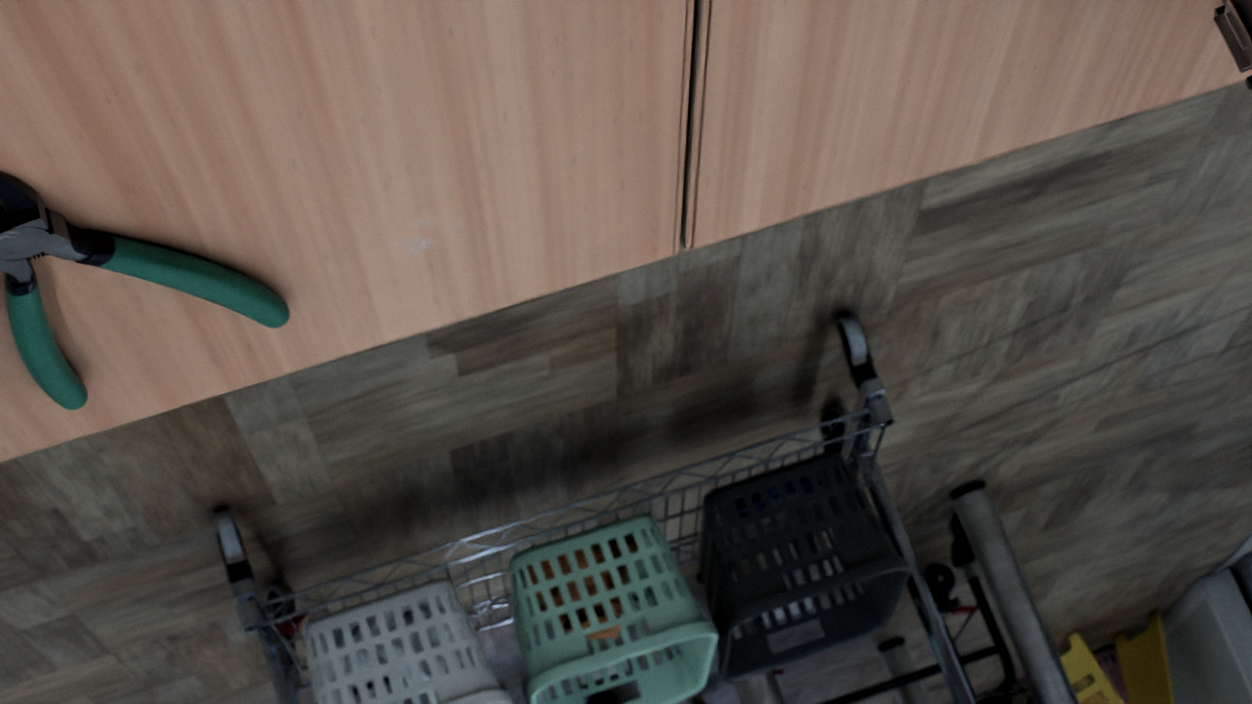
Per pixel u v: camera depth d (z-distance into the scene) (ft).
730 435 11.490
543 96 2.058
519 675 14.852
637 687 16.507
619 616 10.626
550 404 10.114
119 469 9.066
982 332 11.332
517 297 2.481
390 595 9.985
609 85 2.083
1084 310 11.582
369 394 9.242
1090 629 21.137
